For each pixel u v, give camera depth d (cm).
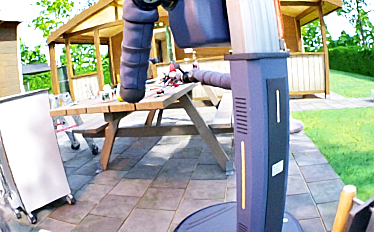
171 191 178.2
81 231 130.2
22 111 133.3
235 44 60.2
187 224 96.6
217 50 706.1
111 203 165.4
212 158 233.5
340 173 158.6
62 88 586.0
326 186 148.5
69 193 164.9
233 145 262.2
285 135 63.9
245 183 65.0
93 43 741.3
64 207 158.6
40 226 131.2
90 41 704.1
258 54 54.8
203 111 455.5
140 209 156.2
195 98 508.8
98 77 541.3
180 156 247.6
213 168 211.3
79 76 551.6
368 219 28.9
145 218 145.1
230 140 279.4
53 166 153.3
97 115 535.2
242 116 61.5
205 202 158.5
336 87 593.7
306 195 144.2
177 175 204.8
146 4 60.9
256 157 60.9
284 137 63.7
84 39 621.1
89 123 232.8
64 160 260.6
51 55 543.9
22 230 123.0
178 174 206.6
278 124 61.5
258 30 56.4
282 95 61.1
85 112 127.3
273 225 68.3
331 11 438.9
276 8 260.7
